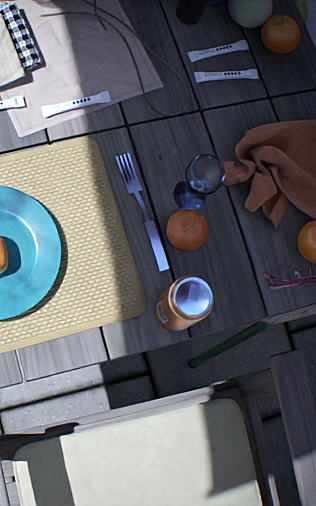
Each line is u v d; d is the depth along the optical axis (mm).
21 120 1142
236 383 1385
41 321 1075
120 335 1076
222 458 1285
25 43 1150
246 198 1123
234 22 1190
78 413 1779
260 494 1321
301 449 1127
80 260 1095
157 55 1172
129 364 1806
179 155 1135
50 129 1140
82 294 1084
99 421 1348
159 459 1286
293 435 1132
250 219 1116
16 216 1095
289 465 1756
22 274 1083
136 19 1186
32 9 1186
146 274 1095
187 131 1144
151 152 1135
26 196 1096
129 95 1154
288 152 1131
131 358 1809
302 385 1149
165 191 1122
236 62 1173
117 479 1280
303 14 1477
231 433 1295
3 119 1142
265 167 1124
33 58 1143
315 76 1172
